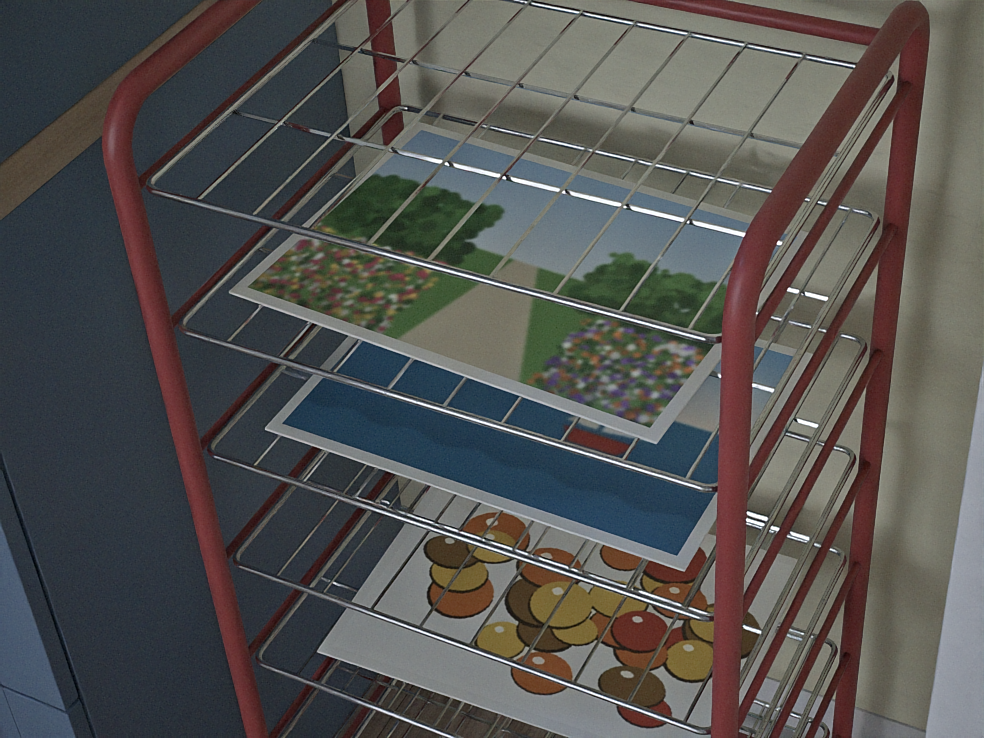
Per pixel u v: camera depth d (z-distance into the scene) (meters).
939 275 1.430
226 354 1.545
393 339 1.255
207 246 1.473
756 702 1.774
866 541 1.560
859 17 1.319
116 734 1.545
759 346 1.417
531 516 1.286
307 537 1.463
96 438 1.402
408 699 2.005
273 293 1.304
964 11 1.277
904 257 1.360
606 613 1.540
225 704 1.711
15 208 1.242
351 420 1.379
